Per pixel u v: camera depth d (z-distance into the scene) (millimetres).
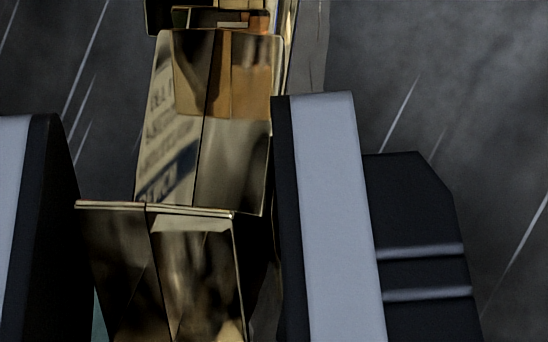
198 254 86
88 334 105
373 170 94
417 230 89
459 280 86
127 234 85
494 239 307
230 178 101
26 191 89
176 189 101
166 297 90
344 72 311
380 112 310
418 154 95
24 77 340
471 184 306
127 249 86
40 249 87
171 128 103
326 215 85
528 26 294
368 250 83
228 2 108
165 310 92
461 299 84
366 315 79
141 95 330
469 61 300
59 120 99
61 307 94
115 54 330
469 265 310
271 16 107
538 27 294
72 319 98
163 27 110
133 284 89
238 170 101
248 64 105
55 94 338
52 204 93
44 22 335
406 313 84
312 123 92
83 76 334
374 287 80
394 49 306
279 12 109
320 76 140
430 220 90
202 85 105
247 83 104
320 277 81
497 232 306
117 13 327
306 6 119
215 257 86
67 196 100
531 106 298
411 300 85
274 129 92
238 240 84
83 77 334
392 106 308
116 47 329
